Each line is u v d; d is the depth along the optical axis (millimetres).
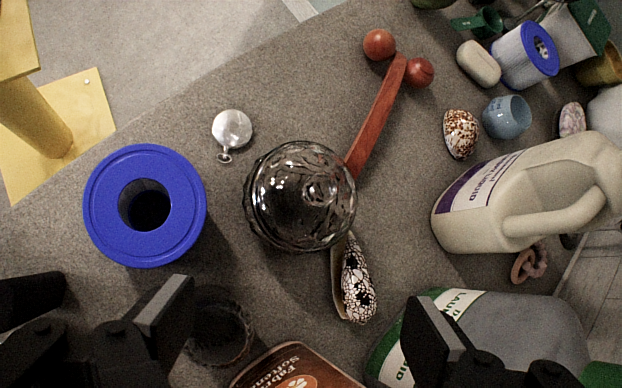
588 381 198
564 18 545
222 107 401
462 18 523
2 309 193
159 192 358
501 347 269
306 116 436
